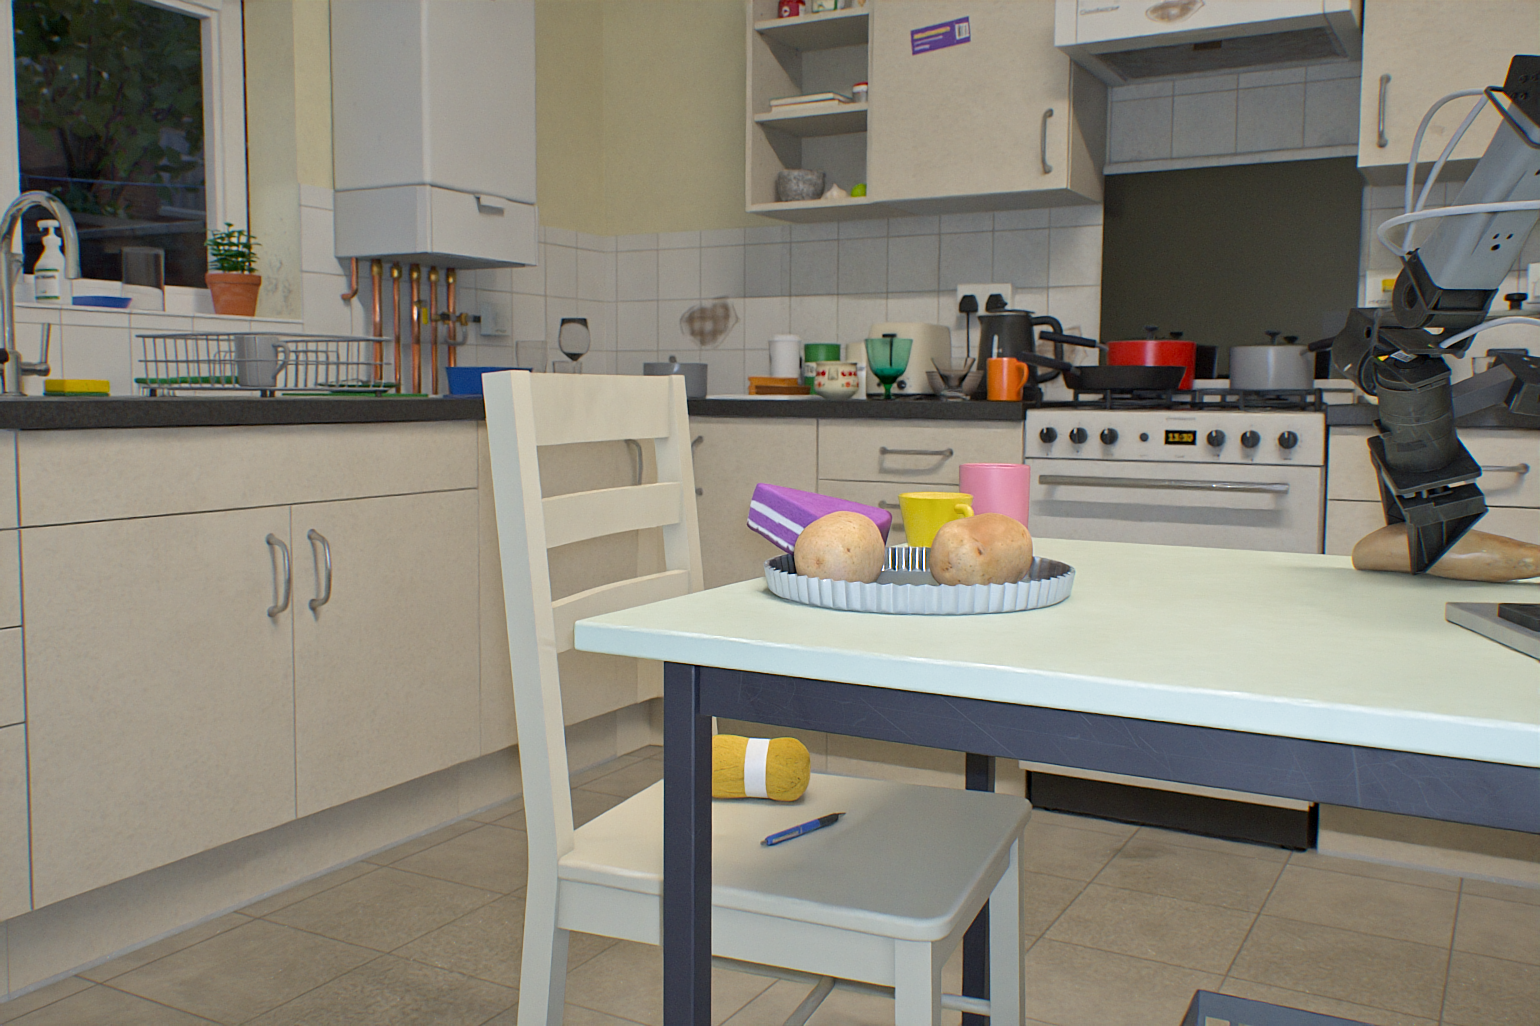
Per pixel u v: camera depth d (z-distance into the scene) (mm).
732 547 3357
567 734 3298
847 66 3754
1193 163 3279
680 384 1737
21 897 2043
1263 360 3018
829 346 3721
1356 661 932
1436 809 829
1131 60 3155
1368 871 2697
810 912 1283
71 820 2107
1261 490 2675
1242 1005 1580
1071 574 1192
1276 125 3239
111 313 2763
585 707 3247
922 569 1376
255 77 3212
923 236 3690
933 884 1332
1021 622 1081
